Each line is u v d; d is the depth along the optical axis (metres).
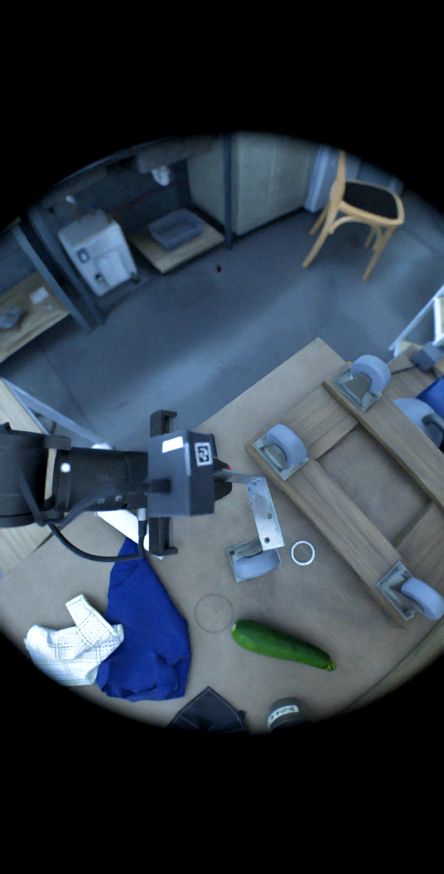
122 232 1.481
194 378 1.557
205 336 1.642
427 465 0.506
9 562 0.531
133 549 0.492
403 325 1.676
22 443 0.177
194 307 1.709
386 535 0.509
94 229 1.369
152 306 1.714
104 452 0.231
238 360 1.592
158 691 0.399
